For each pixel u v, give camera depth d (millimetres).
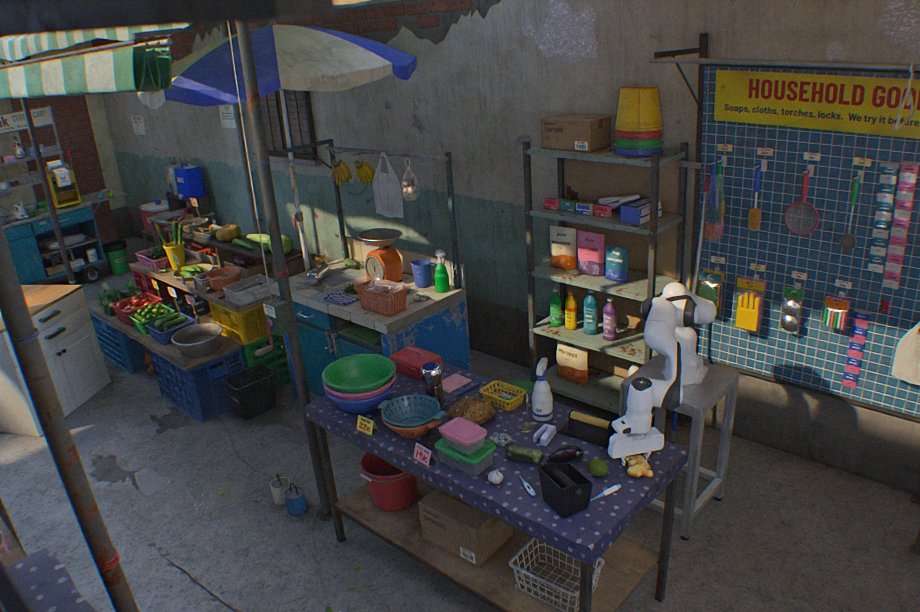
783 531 3051
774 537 3022
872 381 3106
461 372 3139
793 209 3053
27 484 3797
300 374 3101
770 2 2894
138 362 5213
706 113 3235
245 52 2546
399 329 3682
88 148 8184
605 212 3573
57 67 3310
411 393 2994
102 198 7101
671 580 2852
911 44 2577
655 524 3190
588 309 3899
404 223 5098
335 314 3888
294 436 4137
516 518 2229
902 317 2923
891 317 2958
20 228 6449
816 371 3294
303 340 4300
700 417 2793
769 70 2965
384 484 2979
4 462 4024
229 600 2918
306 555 3168
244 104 6023
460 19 4103
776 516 3150
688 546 3031
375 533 2975
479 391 2968
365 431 2726
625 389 3020
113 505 3584
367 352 3858
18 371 4104
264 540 3279
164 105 7090
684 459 2463
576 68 3693
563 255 3912
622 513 2172
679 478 3493
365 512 3071
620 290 3592
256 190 6360
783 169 3080
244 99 3346
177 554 3208
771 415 3597
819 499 3225
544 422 2705
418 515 3029
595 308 3885
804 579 2768
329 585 2980
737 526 3117
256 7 368
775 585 2757
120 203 8658
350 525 3352
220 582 3023
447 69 4313
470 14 4040
